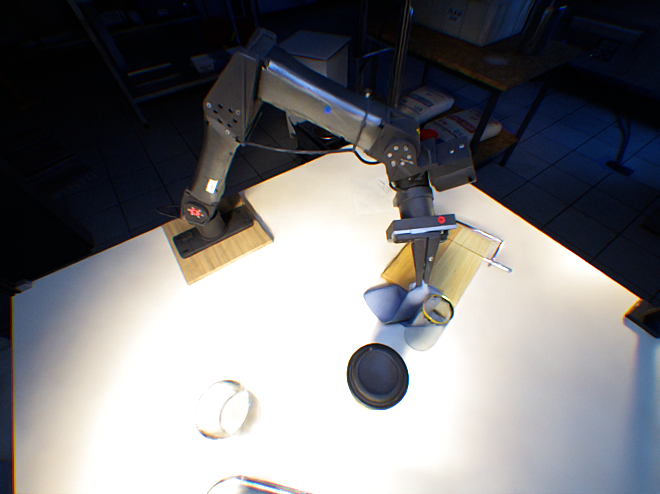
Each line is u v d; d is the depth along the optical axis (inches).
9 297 57.48
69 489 16.59
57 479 16.87
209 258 25.57
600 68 92.17
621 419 18.24
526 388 19.39
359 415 18.59
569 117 93.98
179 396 19.42
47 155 85.30
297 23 153.12
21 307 23.54
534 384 19.53
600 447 17.40
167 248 26.95
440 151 16.92
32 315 23.11
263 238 26.85
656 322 21.37
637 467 16.80
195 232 26.90
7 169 48.88
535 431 17.93
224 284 24.55
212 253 25.90
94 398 19.42
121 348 21.41
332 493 16.31
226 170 19.93
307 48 69.10
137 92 88.80
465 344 21.21
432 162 15.81
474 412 18.59
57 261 60.70
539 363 20.33
